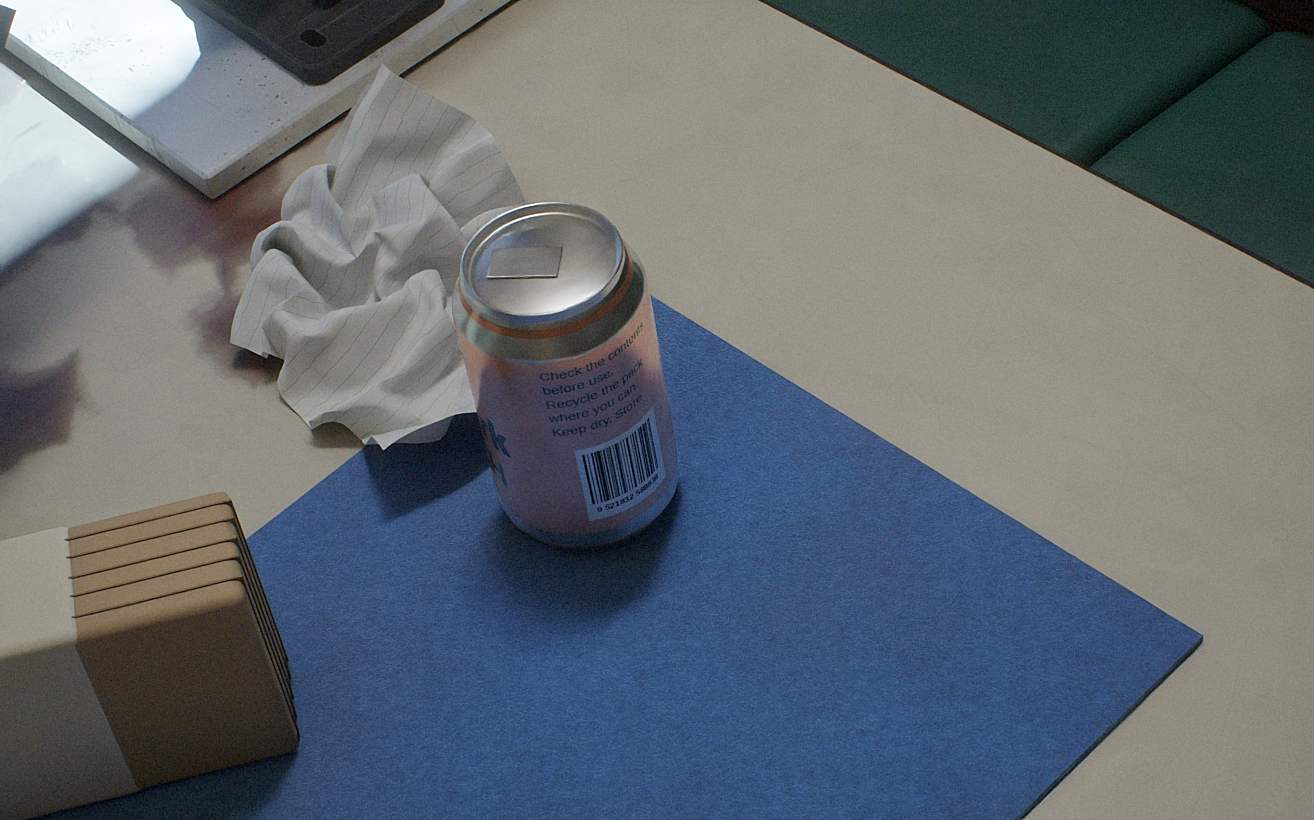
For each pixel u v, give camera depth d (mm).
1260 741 926
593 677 975
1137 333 1057
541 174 1160
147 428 1088
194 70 1210
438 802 947
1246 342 1047
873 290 1090
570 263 944
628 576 1004
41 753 938
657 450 987
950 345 1065
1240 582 971
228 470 1068
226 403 1092
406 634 998
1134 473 1011
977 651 962
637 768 946
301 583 1021
